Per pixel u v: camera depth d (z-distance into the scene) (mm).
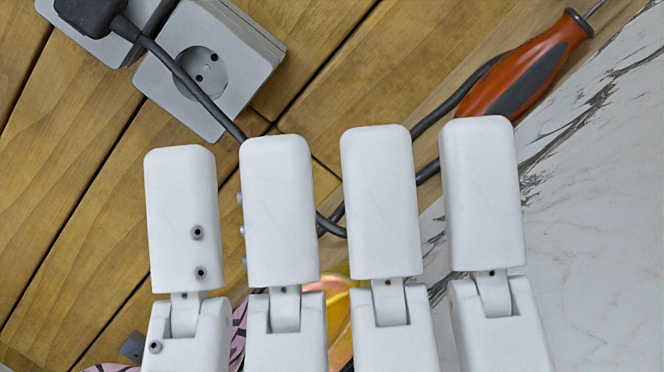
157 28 375
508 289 97
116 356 586
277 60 356
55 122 452
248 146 103
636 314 123
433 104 358
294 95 410
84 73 425
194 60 364
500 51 313
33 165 477
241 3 380
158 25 371
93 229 502
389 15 368
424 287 101
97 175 474
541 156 205
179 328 104
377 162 99
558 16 272
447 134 99
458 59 375
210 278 104
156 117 435
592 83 203
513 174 96
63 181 481
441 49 374
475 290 98
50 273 539
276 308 103
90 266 525
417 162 318
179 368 95
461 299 97
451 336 184
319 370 92
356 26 392
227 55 342
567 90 217
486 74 239
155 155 105
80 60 420
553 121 212
